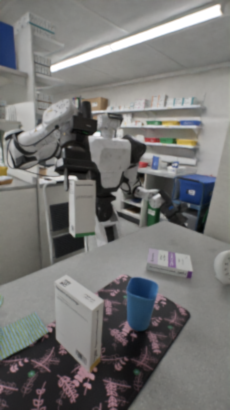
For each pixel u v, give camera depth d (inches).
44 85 66.29
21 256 70.09
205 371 15.02
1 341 15.99
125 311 19.66
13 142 28.01
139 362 15.23
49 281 23.04
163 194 47.33
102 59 108.71
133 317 17.16
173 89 123.18
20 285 22.12
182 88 119.29
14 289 21.50
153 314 19.56
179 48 89.72
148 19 70.04
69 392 13.15
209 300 21.95
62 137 23.59
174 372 14.81
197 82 112.94
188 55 96.13
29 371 14.15
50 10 69.00
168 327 18.30
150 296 18.43
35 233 71.44
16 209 64.47
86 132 21.51
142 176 147.08
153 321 18.79
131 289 18.48
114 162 42.54
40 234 72.93
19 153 28.64
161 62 106.93
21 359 14.86
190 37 79.82
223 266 23.90
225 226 38.87
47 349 15.68
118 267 26.46
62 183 73.53
